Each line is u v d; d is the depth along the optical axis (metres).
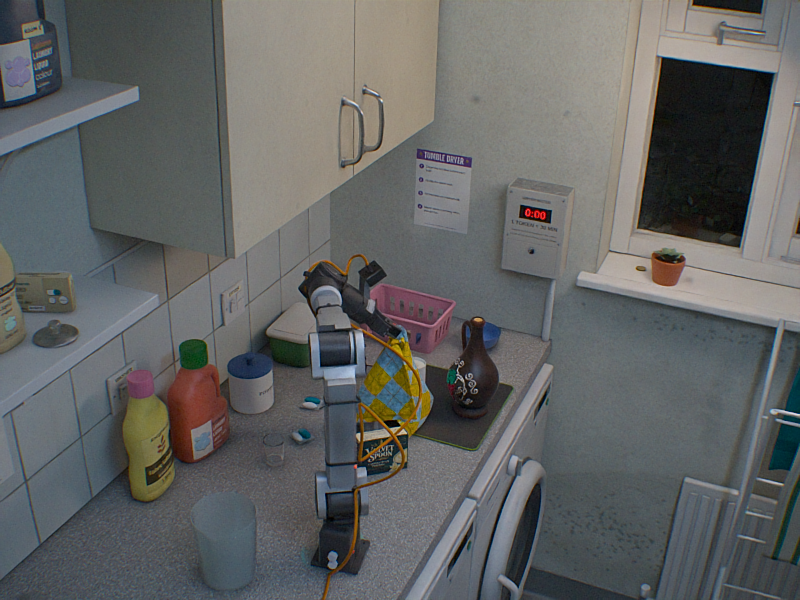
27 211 1.509
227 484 1.890
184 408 1.877
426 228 2.475
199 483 1.889
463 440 2.045
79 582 1.627
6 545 1.616
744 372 2.283
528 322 2.471
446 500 1.870
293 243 2.411
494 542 2.184
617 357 2.409
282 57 1.559
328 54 1.709
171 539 1.739
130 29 1.447
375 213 2.518
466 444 2.033
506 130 2.269
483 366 2.059
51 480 1.701
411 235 2.502
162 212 1.579
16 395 1.261
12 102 1.251
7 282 1.319
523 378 2.285
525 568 2.520
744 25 2.105
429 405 2.091
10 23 1.211
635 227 2.433
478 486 2.006
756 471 1.817
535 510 2.521
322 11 1.652
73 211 1.614
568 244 2.323
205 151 1.489
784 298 2.240
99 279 1.715
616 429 2.501
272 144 1.592
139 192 1.581
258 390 2.088
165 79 1.461
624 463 2.537
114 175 1.588
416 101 2.161
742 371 2.284
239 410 2.113
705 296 2.242
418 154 2.390
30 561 1.666
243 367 2.093
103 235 1.705
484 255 2.439
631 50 2.158
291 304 2.474
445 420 2.111
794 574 2.384
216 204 1.525
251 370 2.083
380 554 1.726
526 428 2.286
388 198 2.482
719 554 2.451
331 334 1.590
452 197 2.404
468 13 2.181
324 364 1.586
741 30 2.061
